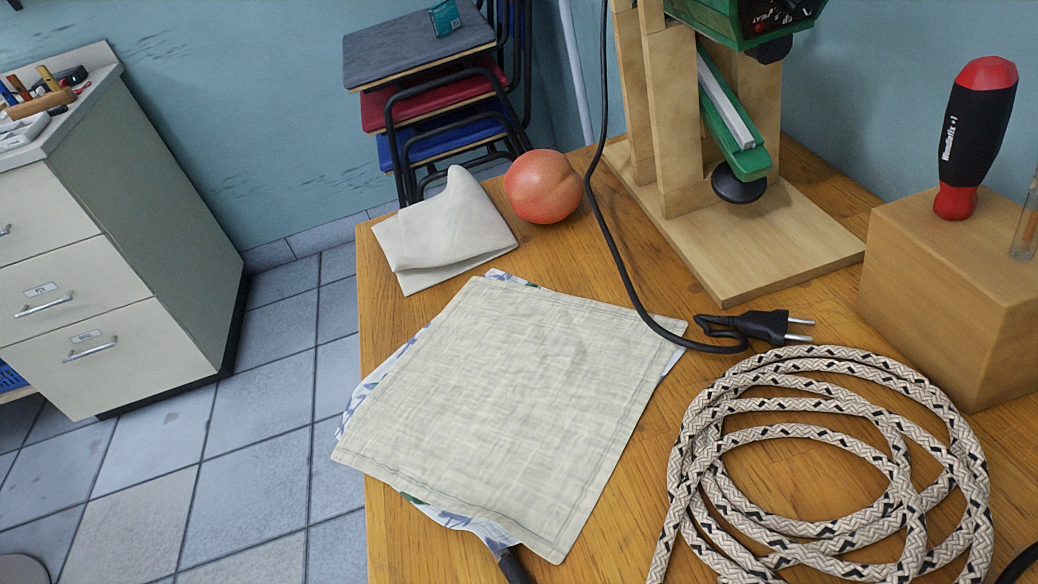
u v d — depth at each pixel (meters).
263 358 1.828
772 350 0.449
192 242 1.817
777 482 0.384
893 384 0.406
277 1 1.721
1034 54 0.376
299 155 1.992
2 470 1.732
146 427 1.722
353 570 1.240
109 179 1.502
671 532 0.362
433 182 2.155
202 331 1.697
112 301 1.509
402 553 0.409
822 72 0.582
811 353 0.442
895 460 0.368
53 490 1.622
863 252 0.500
